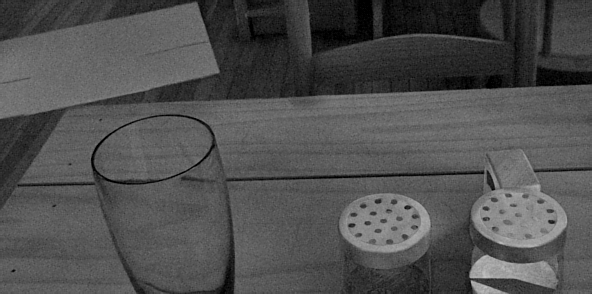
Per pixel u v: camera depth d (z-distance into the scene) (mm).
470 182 652
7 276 612
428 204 633
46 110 2421
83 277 601
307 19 1128
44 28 3016
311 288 564
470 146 697
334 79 1171
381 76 1162
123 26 2925
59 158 757
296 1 1106
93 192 700
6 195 2042
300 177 687
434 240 594
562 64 1455
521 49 1110
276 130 757
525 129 711
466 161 678
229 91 2401
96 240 640
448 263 571
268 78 2447
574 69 1451
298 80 1163
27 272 614
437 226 608
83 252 628
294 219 635
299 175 688
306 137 740
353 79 1168
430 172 671
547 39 1430
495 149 689
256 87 2404
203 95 2398
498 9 1653
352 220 485
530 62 1115
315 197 658
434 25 2647
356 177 680
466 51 1130
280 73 2467
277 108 794
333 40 2632
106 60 2682
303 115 776
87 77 2584
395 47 1138
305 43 1138
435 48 1133
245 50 2640
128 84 2505
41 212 682
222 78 2481
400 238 465
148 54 2692
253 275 583
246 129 765
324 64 1161
